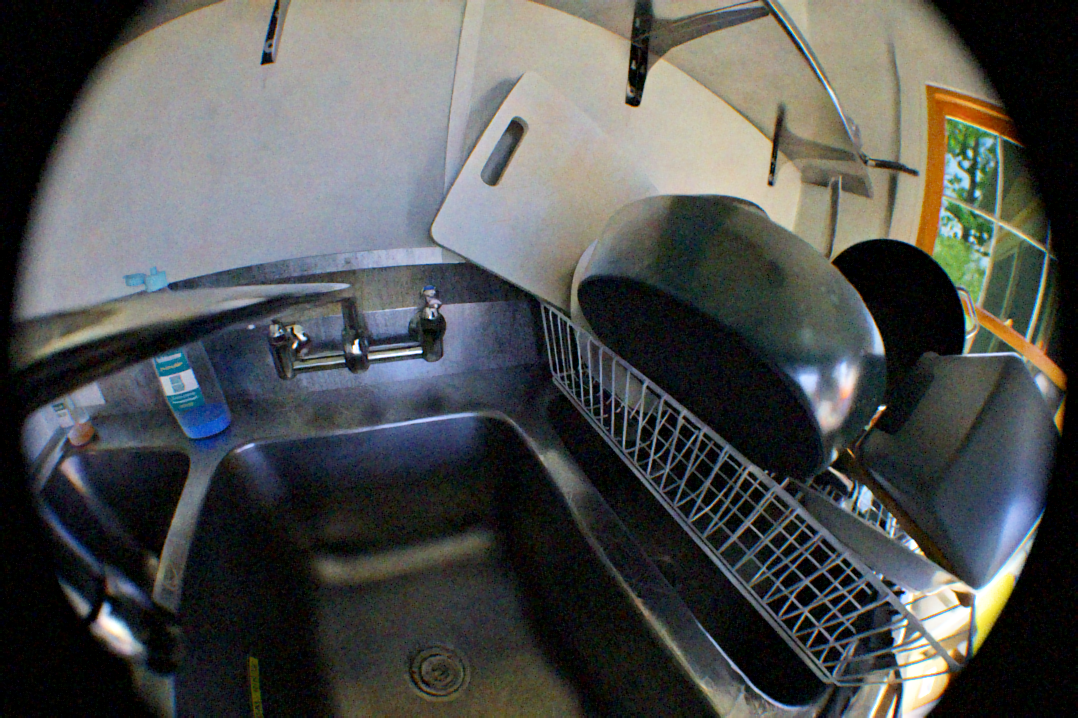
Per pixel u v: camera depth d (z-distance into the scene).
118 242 0.144
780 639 0.237
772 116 0.454
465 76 0.310
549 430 0.385
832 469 0.223
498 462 0.442
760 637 0.297
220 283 0.282
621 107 0.422
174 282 0.235
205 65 0.119
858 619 0.089
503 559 0.489
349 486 0.372
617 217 0.187
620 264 0.160
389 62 0.260
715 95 0.471
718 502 0.574
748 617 0.363
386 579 0.421
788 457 0.151
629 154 0.475
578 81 0.373
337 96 0.255
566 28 0.314
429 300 0.316
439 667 0.303
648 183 0.471
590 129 0.383
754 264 0.108
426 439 0.394
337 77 0.240
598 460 0.608
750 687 0.104
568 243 0.399
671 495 0.665
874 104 0.370
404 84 0.286
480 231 0.328
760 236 0.107
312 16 0.167
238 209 0.259
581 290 0.221
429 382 0.450
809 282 0.096
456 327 0.447
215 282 0.277
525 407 0.424
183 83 0.111
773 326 0.104
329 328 0.359
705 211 0.125
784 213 0.783
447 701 0.252
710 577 0.467
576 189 0.390
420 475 0.420
